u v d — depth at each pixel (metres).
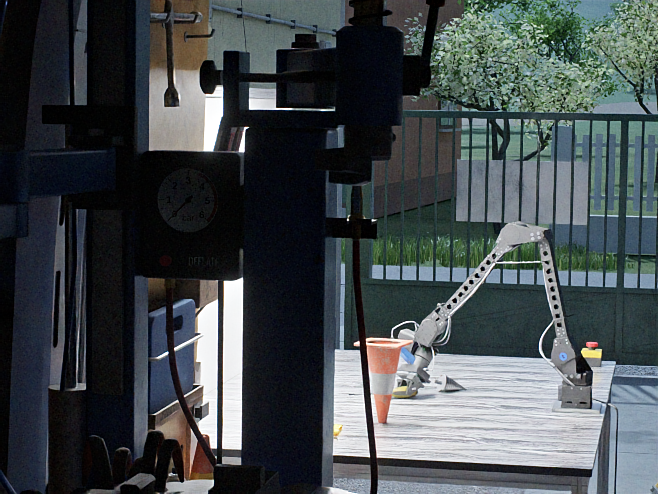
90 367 2.657
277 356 2.606
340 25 10.955
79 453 2.687
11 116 3.182
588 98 23.957
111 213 2.618
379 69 2.243
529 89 23.444
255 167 2.589
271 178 2.585
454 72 22.394
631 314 11.342
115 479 2.459
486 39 22.969
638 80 39.507
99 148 2.519
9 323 3.233
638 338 11.345
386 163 11.582
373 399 5.163
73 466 2.685
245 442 2.627
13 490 2.861
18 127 3.192
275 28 9.171
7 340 3.236
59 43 2.982
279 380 2.609
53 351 3.053
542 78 23.232
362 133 2.262
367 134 2.261
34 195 2.299
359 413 4.927
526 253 18.998
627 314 11.347
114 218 2.617
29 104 3.000
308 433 2.606
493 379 5.569
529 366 5.856
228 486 2.352
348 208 11.648
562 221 11.395
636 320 11.338
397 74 2.260
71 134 2.627
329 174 2.344
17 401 3.051
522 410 5.012
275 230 2.591
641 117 11.208
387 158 2.279
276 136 2.579
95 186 2.499
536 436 4.622
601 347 11.399
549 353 11.455
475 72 23.662
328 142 2.580
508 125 23.801
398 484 8.059
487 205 11.473
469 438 4.582
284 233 2.588
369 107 2.245
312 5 10.089
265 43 8.957
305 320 2.593
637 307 11.330
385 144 2.271
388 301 11.663
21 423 3.053
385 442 4.512
